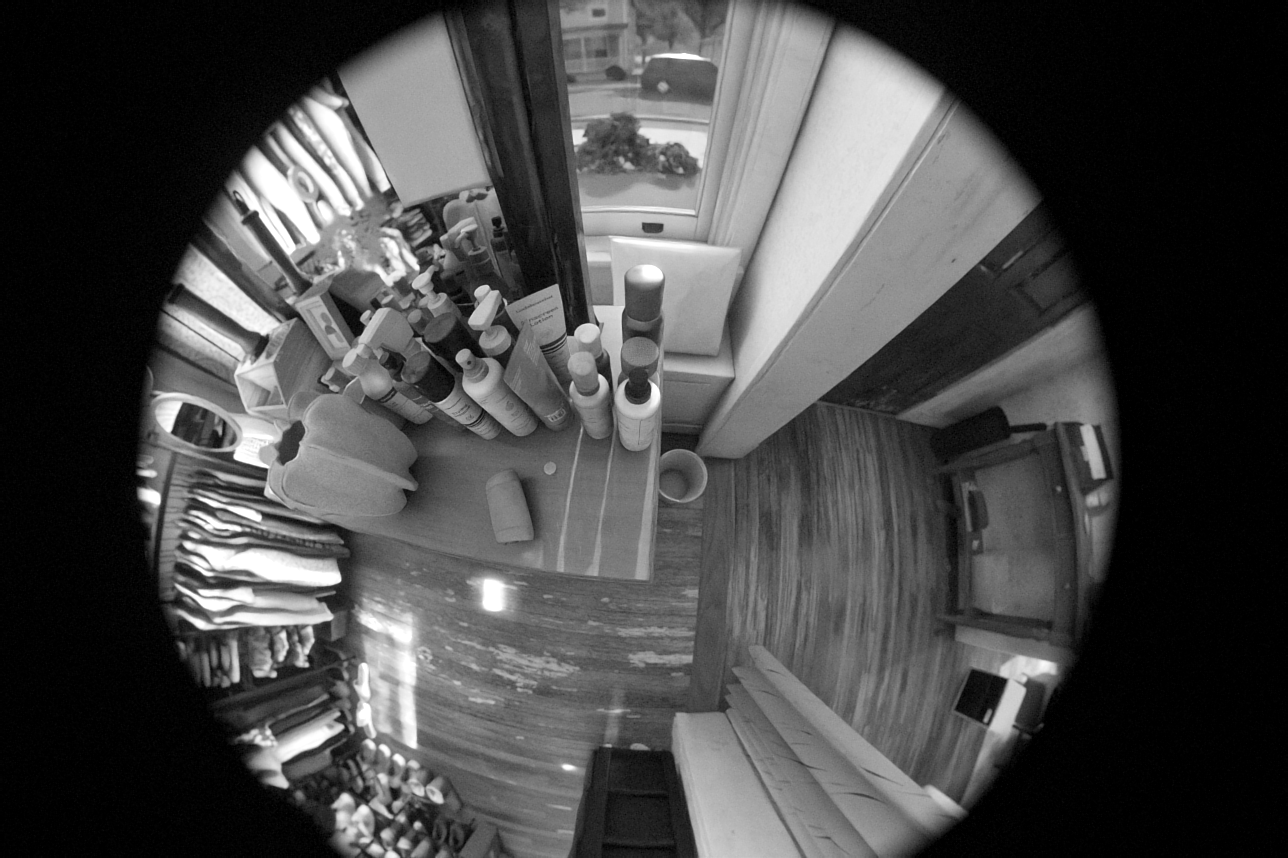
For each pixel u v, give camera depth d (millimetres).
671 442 1214
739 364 712
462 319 296
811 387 560
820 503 1130
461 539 340
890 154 120
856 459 1183
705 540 1097
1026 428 597
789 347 444
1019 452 653
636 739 863
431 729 833
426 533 341
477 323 224
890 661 890
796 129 251
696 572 1067
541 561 333
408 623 988
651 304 231
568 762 822
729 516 1121
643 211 559
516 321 271
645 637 998
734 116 296
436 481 362
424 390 230
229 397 535
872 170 162
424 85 74
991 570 677
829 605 1002
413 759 761
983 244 134
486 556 334
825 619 985
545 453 371
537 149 142
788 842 253
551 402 302
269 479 155
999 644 581
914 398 1031
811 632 973
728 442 992
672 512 1134
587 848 336
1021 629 429
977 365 657
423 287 224
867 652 920
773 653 958
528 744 845
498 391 265
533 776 790
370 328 214
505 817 691
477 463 369
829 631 968
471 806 697
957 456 1101
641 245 515
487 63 68
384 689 874
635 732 874
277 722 367
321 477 198
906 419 1224
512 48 62
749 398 655
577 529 344
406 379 213
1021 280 276
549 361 342
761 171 349
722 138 348
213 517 369
